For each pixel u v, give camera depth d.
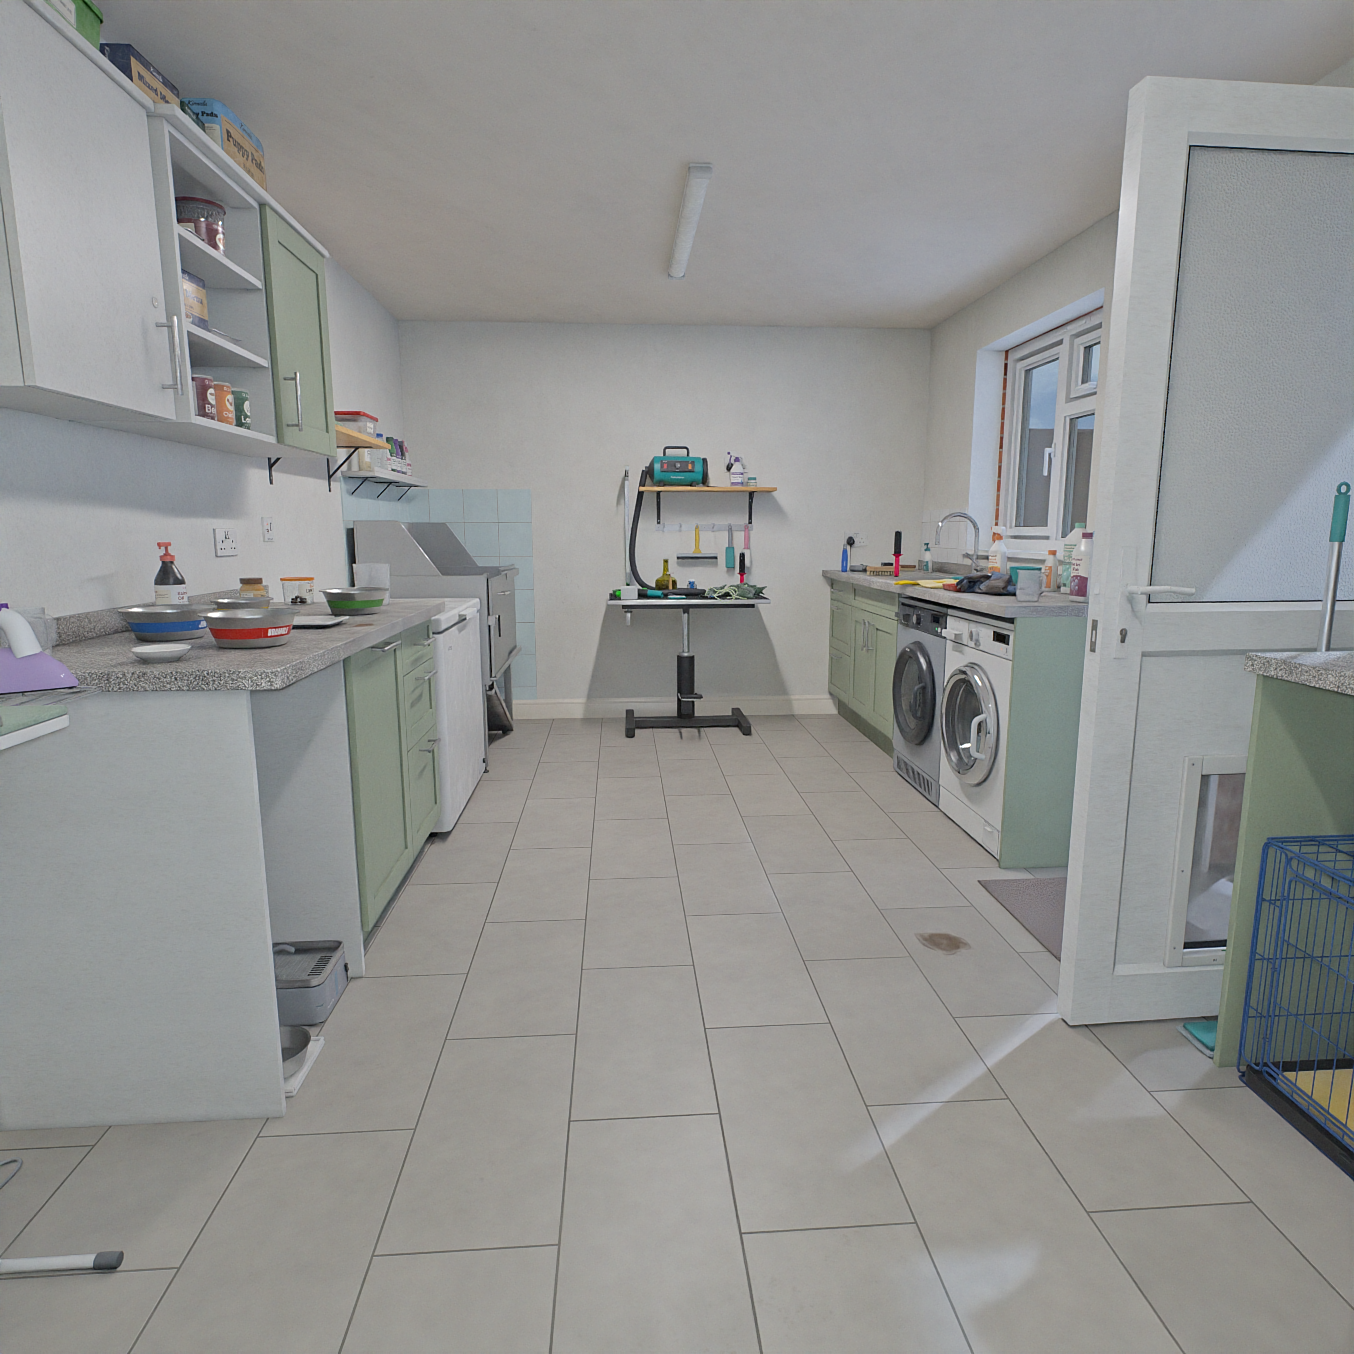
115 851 1.606
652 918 2.598
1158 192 1.715
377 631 2.196
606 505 5.177
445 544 4.989
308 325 2.689
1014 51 2.162
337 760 2.161
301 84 2.317
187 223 2.158
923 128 2.576
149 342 1.829
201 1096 1.700
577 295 4.407
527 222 3.359
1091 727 1.905
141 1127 1.691
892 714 4.164
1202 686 1.925
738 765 4.282
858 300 4.510
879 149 2.718
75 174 1.585
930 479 5.196
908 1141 1.650
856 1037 1.988
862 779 4.040
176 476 2.423
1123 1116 1.719
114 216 1.707
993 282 4.184
